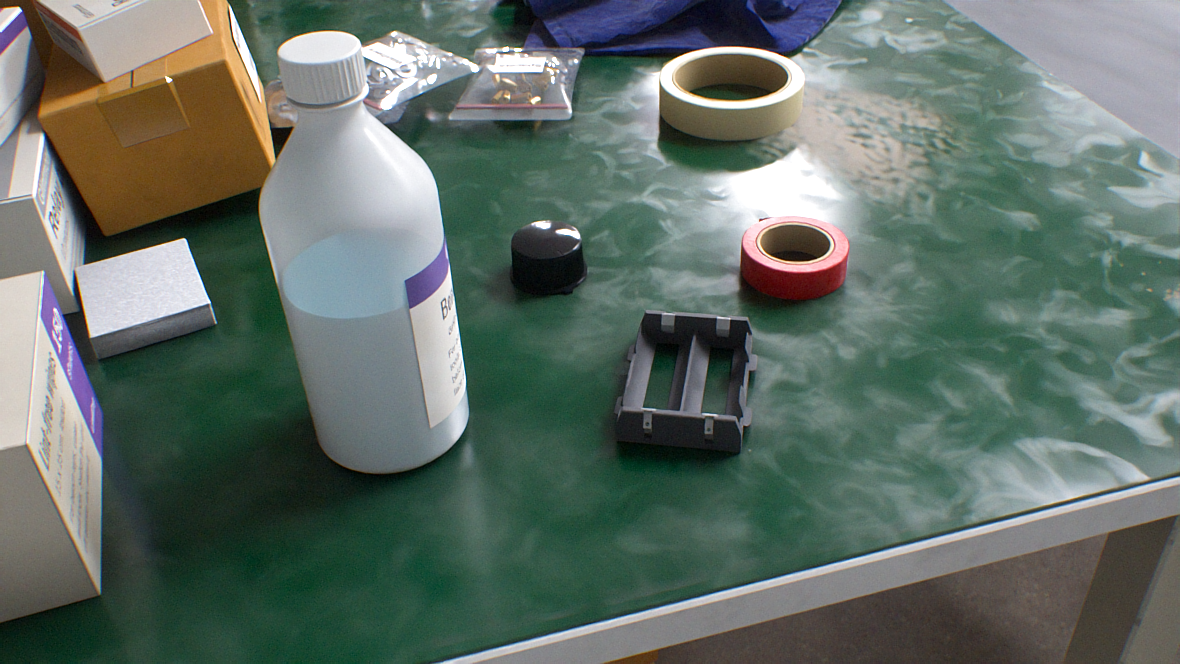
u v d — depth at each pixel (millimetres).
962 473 483
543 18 887
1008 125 738
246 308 607
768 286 592
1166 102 895
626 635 436
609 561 452
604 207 676
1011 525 463
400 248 432
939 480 481
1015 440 498
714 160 717
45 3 656
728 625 450
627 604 434
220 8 697
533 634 425
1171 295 580
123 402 547
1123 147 707
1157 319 564
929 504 470
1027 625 1374
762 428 512
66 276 597
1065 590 1415
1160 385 524
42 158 605
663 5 863
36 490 411
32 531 421
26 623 440
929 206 661
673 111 748
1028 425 506
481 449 509
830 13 891
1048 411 513
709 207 670
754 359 544
